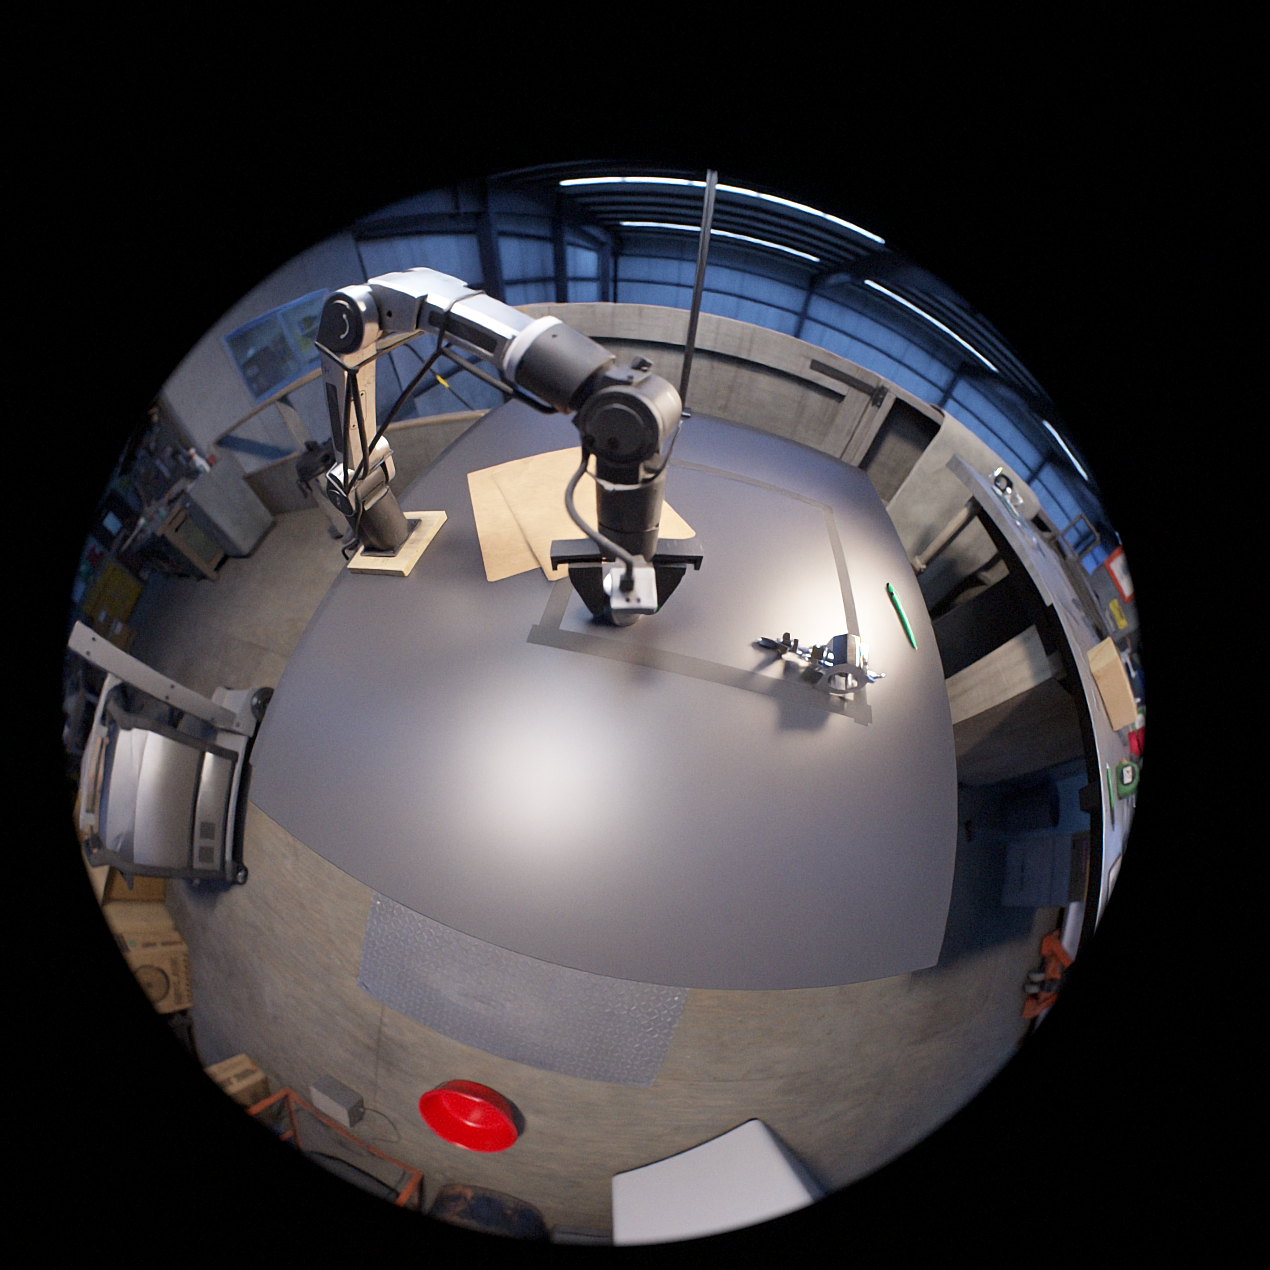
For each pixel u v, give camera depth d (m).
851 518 0.514
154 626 1.559
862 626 0.410
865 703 0.364
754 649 0.389
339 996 0.751
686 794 0.327
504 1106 0.594
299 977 0.747
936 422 0.522
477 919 0.278
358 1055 0.640
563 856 0.305
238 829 0.964
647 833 0.313
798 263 3.107
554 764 0.338
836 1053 0.662
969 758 0.769
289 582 1.520
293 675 0.375
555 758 0.340
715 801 0.324
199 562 1.382
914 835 0.297
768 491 0.522
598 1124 0.603
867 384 0.566
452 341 0.129
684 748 0.344
